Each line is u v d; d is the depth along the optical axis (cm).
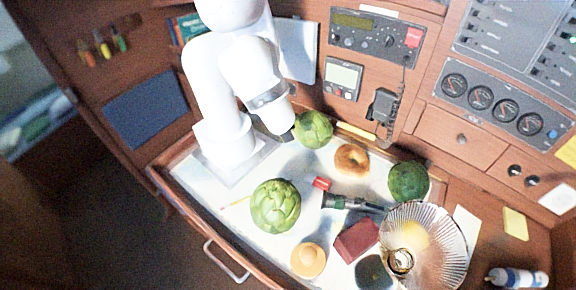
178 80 88.9
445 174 49.8
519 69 25.6
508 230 37.9
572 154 26.3
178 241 112.3
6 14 45.5
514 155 35.7
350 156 49.5
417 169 36.4
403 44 34.9
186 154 50.9
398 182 37.3
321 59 50.2
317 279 33.3
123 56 60.1
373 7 34.2
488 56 27.9
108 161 151.3
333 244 36.3
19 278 41.9
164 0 53.2
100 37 48.2
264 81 26.6
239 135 42.6
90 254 96.5
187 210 37.4
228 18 20.0
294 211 33.3
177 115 94.2
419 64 37.4
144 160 91.0
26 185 86.0
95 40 46.4
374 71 44.6
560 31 17.6
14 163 81.8
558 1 15.5
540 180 34.1
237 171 45.8
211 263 106.2
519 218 39.9
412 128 49.0
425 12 29.4
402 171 37.6
